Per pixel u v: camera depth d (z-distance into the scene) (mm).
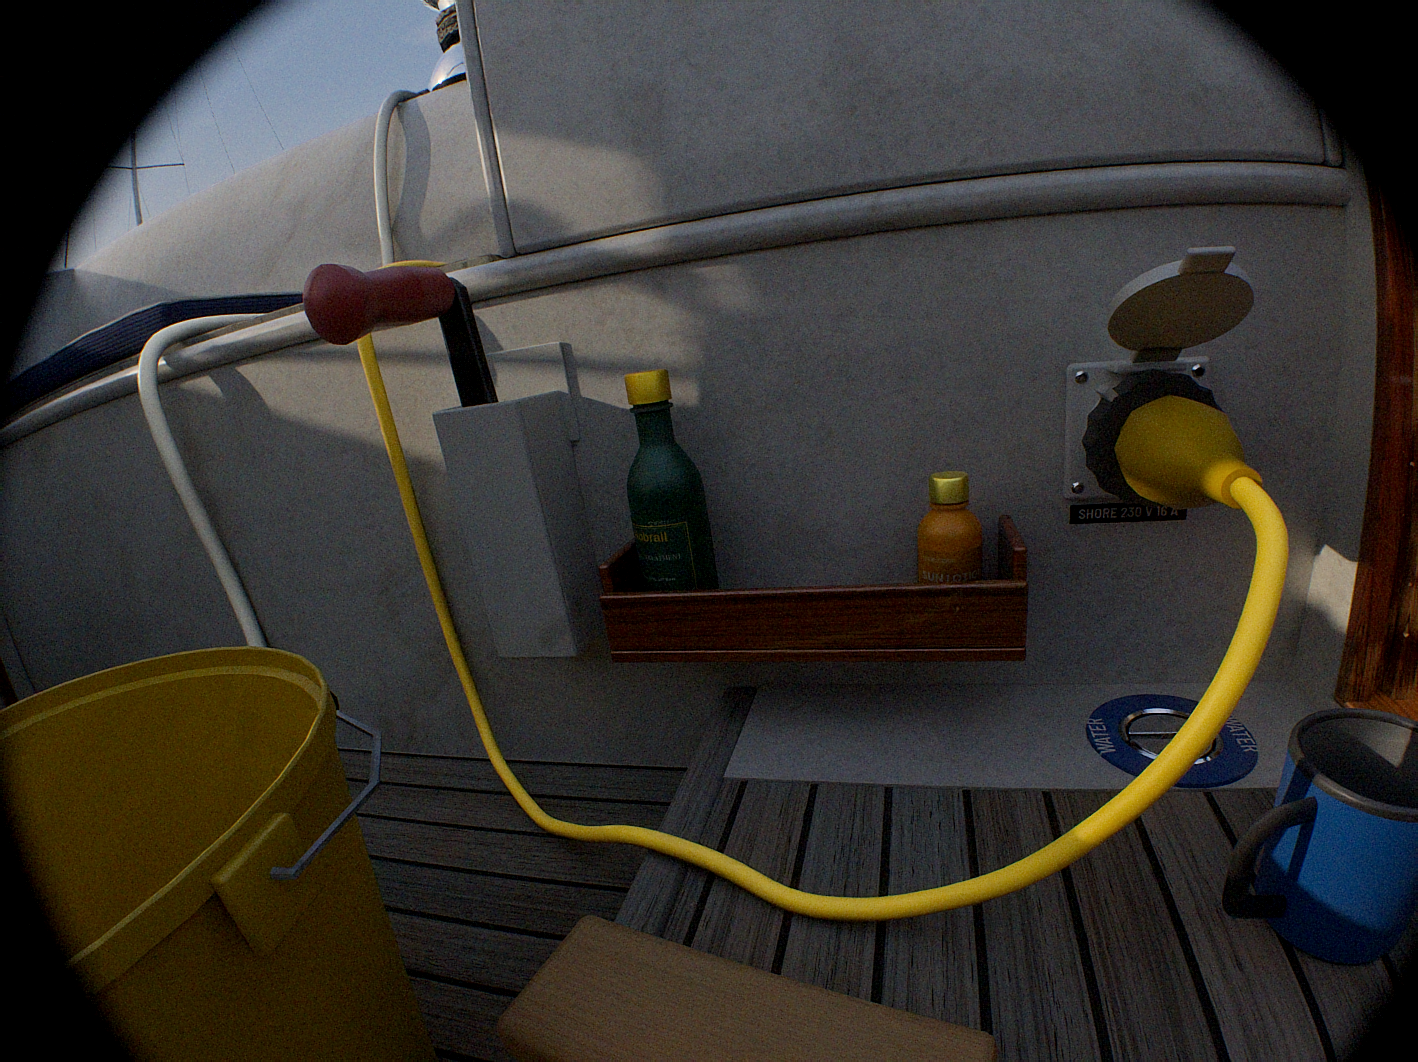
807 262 434
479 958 430
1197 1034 245
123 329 612
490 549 502
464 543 586
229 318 638
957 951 306
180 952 154
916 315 432
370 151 882
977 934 313
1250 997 253
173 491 649
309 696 279
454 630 619
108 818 309
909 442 466
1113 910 312
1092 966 285
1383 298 318
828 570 518
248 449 602
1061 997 274
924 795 413
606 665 603
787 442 485
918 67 365
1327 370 382
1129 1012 261
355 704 703
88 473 674
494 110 427
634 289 466
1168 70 332
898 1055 214
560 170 435
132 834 317
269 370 562
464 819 574
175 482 599
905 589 421
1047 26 339
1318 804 246
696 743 615
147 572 710
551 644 524
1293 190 339
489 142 437
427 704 676
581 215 444
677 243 437
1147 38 328
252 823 178
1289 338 381
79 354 635
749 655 466
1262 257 368
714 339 468
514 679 635
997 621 415
